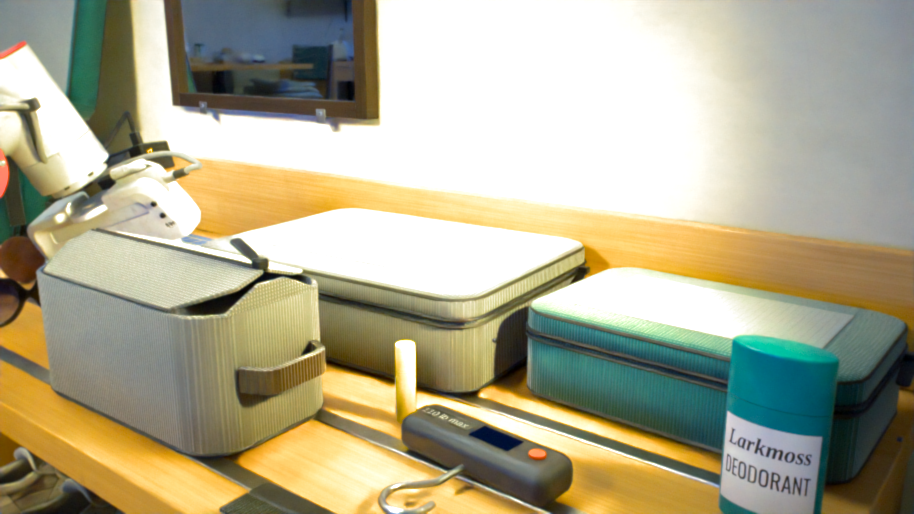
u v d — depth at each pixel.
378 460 0.579
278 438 0.612
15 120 0.772
